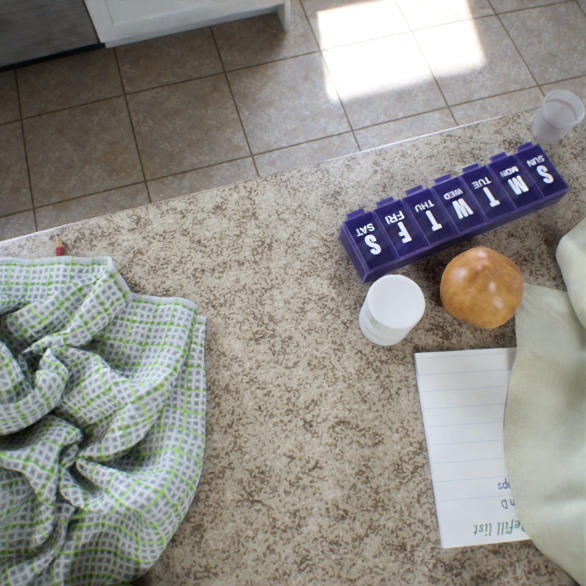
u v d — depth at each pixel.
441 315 0.504
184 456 0.431
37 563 0.390
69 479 0.416
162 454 0.431
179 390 0.468
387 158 0.563
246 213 0.536
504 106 1.720
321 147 1.647
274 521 0.438
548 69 1.781
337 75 1.745
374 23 1.827
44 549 0.408
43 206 1.551
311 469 0.453
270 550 0.431
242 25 1.808
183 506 0.418
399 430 0.466
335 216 0.538
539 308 0.506
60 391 0.431
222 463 0.453
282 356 0.486
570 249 0.508
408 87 1.735
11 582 0.383
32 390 0.430
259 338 0.491
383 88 1.731
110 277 0.465
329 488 0.448
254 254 0.521
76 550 0.408
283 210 0.539
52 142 1.626
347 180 0.553
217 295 0.505
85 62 1.737
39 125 1.647
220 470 0.451
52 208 1.548
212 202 0.539
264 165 1.619
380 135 1.668
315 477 0.451
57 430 0.423
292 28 1.809
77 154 1.614
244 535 0.434
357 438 0.463
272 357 0.485
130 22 1.585
